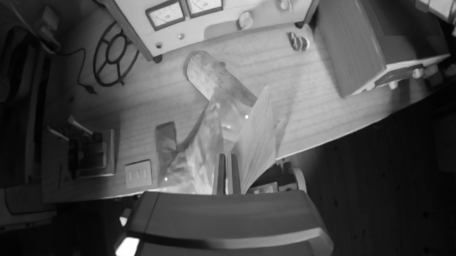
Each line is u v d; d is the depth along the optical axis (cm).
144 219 6.1
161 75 34.5
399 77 25.5
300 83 34.0
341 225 95.5
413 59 20.9
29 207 54.2
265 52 35.5
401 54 21.0
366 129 108.7
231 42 36.0
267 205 7.3
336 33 30.5
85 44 37.3
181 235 5.8
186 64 35.0
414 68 22.2
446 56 22.7
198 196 7.6
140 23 25.3
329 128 32.1
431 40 22.4
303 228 6.2
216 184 10.3
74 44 37.7
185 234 5.9
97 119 32.6
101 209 96.9
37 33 32.9
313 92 33.6
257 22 33.9
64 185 29.1
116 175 30.2
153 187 29.9
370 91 33.8
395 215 93.9
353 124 32.2
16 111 29.3
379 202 97.1
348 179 101.7
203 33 32.9
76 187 29.2
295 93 33.6
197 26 30.7
